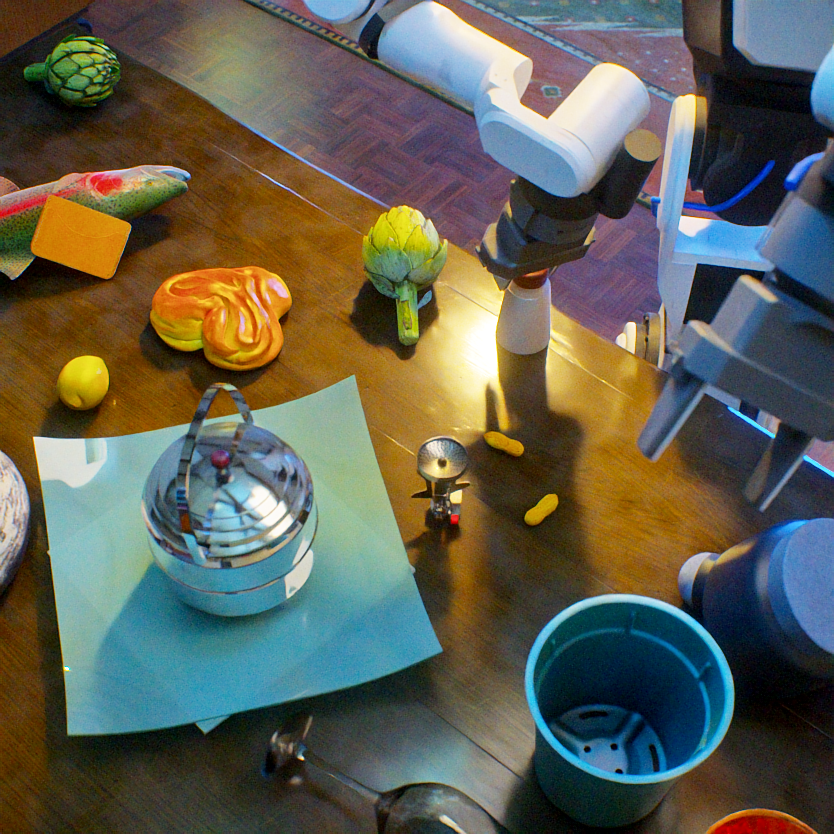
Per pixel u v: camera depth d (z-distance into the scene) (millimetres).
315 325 1419
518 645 1174
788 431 787
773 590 1060
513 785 1089
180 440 1141
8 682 1140
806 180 737
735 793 1084
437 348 1400
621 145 1094
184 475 1034
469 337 1411
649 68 2964
